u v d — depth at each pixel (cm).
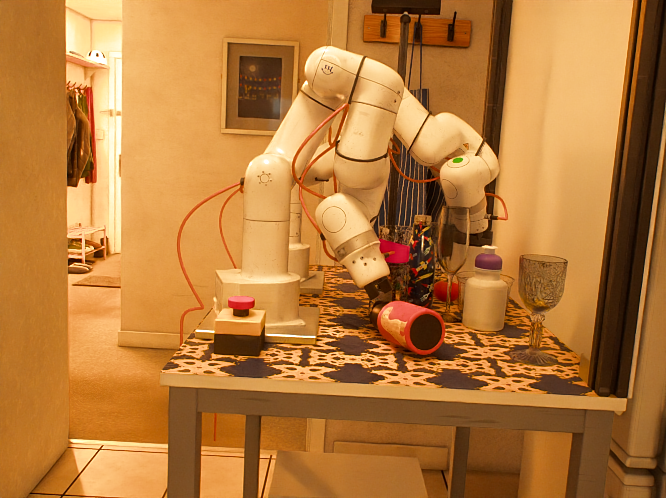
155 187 367.9
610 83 97.3
